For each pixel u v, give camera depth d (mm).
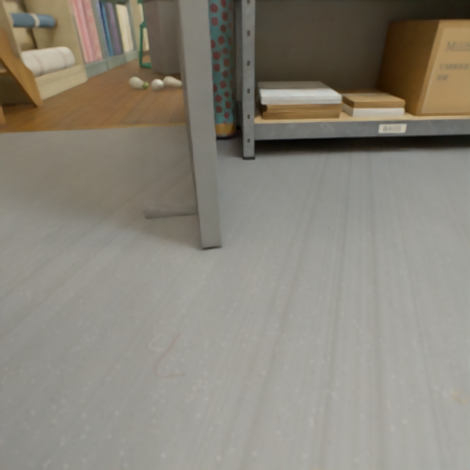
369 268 607
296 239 692
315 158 1104
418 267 607
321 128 1058
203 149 546
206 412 384
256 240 691
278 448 349
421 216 766
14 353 456
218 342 470
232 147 1213
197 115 515
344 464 335
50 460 341
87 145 1270
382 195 862
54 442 356
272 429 366
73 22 2641
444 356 443
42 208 828
